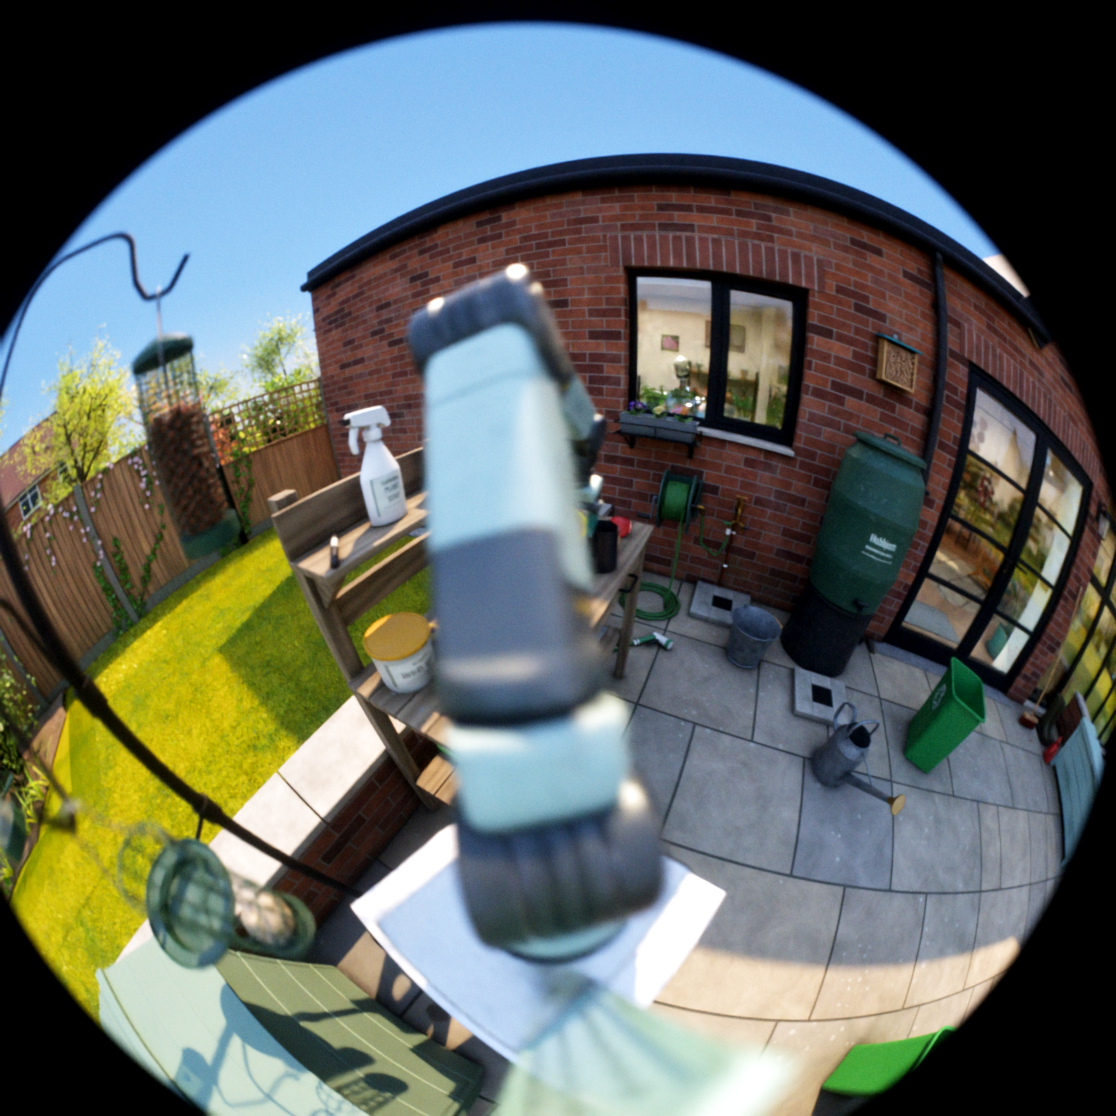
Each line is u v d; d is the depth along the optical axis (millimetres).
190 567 3190
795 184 477
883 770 1139
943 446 956
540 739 155
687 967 746
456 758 158
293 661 2094
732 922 842
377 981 731
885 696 1478
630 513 2401
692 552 2325
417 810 1298
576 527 202
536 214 1333
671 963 344
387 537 597
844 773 1099
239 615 2563
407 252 1787
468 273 1785
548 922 144
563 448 207
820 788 1178
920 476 922
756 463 1768
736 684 1718
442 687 174
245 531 3774
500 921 141
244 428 3271
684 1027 55
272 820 794
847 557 1315
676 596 2314
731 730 1505
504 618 166
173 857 260
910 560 1436
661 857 156
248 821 775
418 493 770
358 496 648
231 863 654
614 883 156
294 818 811
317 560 552
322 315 2458
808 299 1032
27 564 1020
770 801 1194
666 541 2382
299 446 4099
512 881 149
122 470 1994
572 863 155
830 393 1279
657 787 1334
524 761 155
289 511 524
